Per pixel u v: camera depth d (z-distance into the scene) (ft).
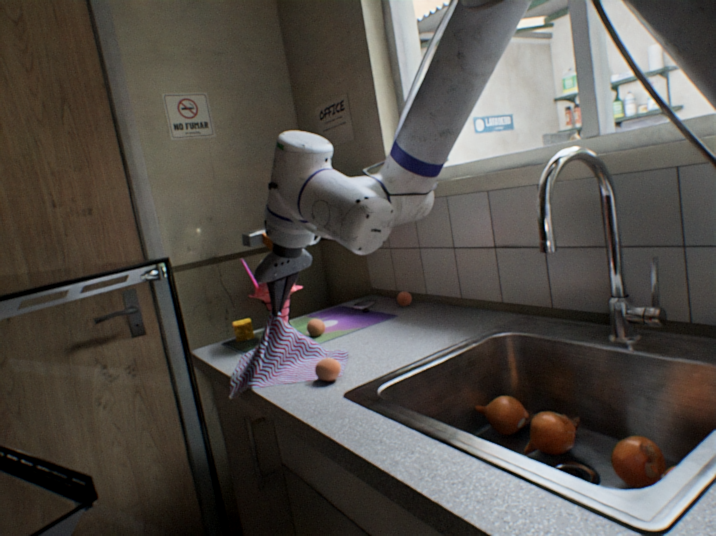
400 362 3.273
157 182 5.254
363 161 5.216
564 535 1.531
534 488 1.776
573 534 1.529
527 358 3.410
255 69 5.852
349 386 3.012
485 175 3.934
